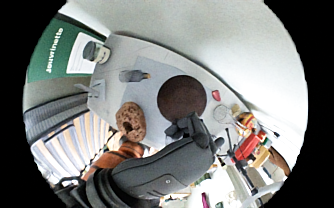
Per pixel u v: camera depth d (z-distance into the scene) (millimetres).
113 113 294
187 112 224
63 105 239
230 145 254
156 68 243
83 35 138
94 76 254
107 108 290
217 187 909
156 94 266
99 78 257
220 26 62
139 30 176
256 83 109
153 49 227
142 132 242
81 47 171
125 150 473
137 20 121
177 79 224
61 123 161
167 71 245
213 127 292
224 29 62
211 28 77
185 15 74
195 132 56
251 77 111
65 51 97
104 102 283
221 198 574
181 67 240
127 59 237
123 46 223
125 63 241
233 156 221
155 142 319
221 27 62
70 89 353
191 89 207
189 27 102
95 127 520
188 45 173
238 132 238
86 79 510
